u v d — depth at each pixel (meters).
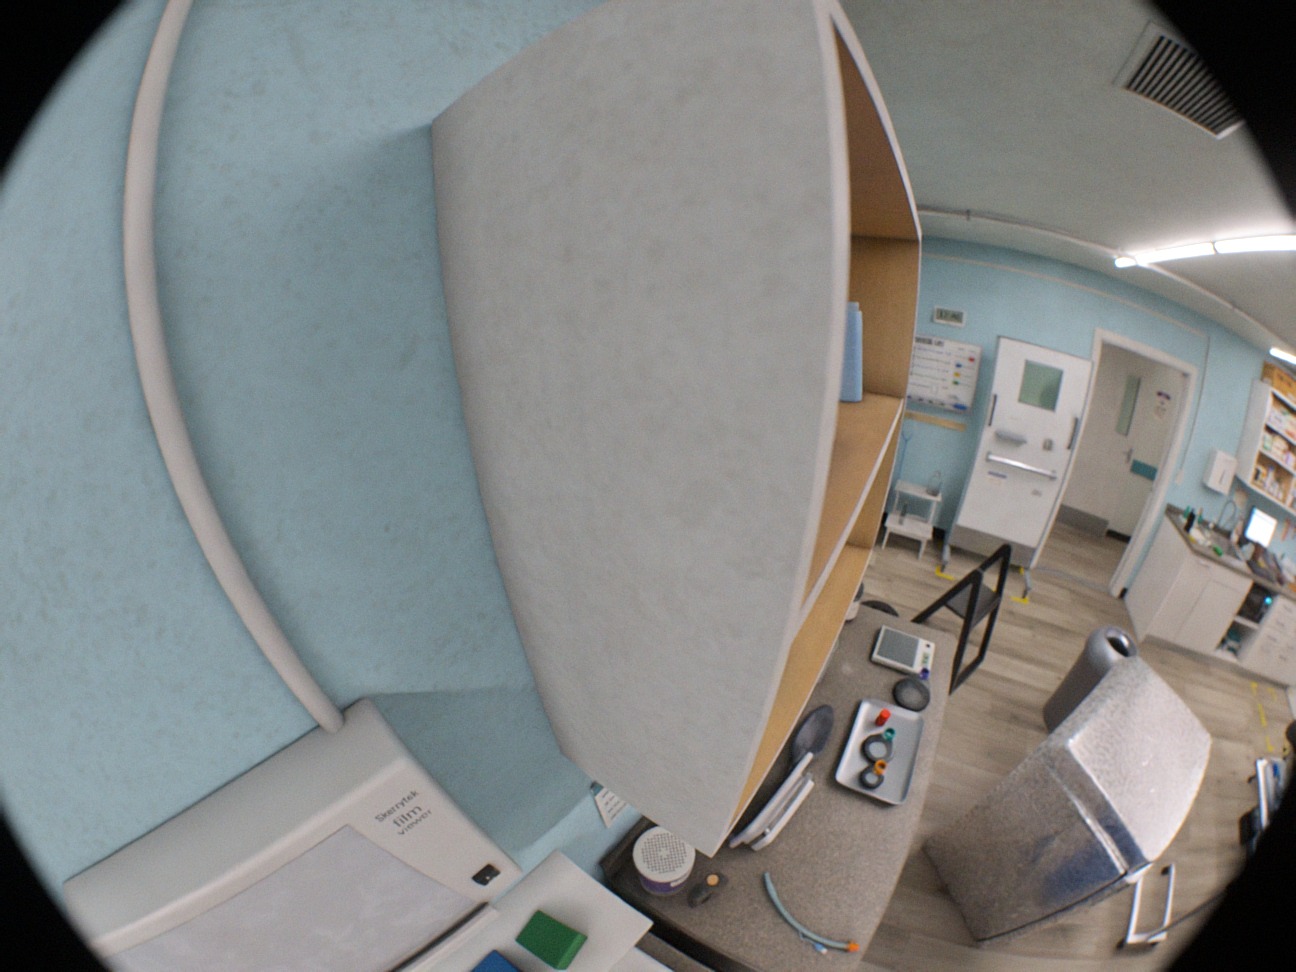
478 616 0.282
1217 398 0.954
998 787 0.823
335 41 0.089
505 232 0.153
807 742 0.920
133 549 0.096
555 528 0.214
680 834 0.310
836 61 0.068
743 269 0.103
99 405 0.073
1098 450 2.578
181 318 0.098
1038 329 2.018
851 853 0.639
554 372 0.168
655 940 0.530
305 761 0.162
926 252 2.364
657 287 0.122
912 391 2.879
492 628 0.295
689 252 0.110
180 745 0.111
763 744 0.389
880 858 0.608
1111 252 0.942
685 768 0.239
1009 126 0.520
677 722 0.219
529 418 0.191
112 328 0.070
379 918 0.163
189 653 0.122
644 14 0.076
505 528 0.253
